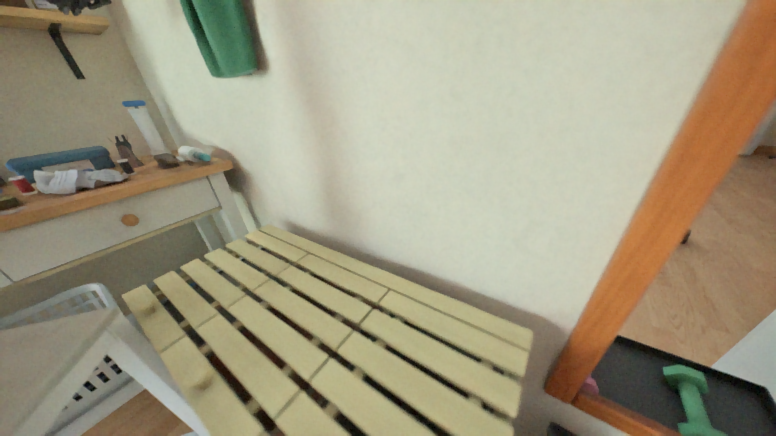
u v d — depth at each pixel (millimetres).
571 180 321
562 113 296
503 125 337
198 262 645
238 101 680
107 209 647
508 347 380
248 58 519
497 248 429
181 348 421
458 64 334
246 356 399
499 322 421
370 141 481
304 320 454
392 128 439
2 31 734
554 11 261
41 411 338
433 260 532
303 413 322
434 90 368
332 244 744
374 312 459
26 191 637
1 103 761
